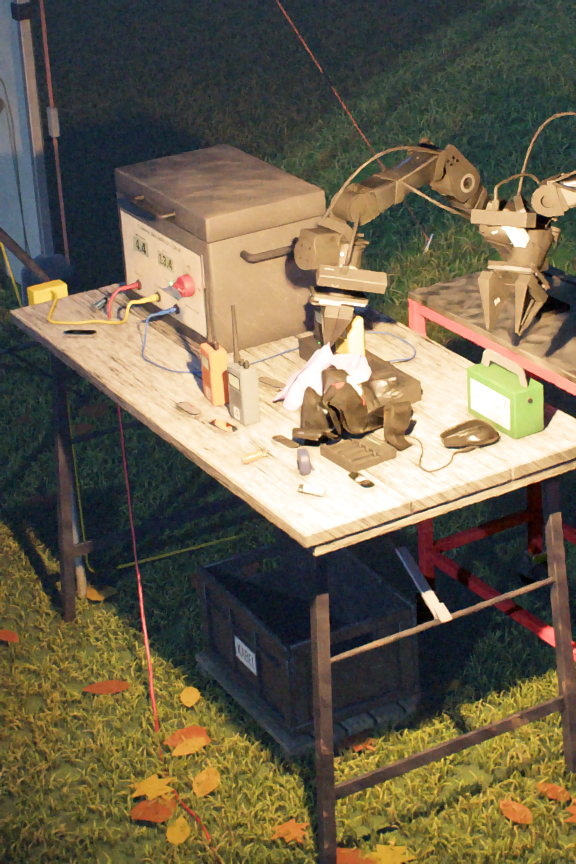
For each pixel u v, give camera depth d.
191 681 4.289
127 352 4.038
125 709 4.197
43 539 4.924
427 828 3.741
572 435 3.581
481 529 4.442
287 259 4.011
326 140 7.886
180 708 4.192
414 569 3.653
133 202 4.079
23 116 6.131
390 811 3.790
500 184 3.600
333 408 3.561
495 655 4.267
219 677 4.215
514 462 3.493
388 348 3.991
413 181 3.741
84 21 10.001
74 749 4.020
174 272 4.061
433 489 3.413
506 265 3.619
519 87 8.438
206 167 4.188
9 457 5.340
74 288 6.118
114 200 7.273
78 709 4.204
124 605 4.584
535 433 3.596
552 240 3.657
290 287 4.034
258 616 4.325
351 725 4.023
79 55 9.269
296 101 8.318
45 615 4.578
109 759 4.019
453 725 4.081
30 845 3.730
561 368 3.759
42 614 4.583
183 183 4.096
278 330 4.050
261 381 3.849
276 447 3.597
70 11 10.106
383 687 4.062
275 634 3.945
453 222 6.860
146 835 3.780
